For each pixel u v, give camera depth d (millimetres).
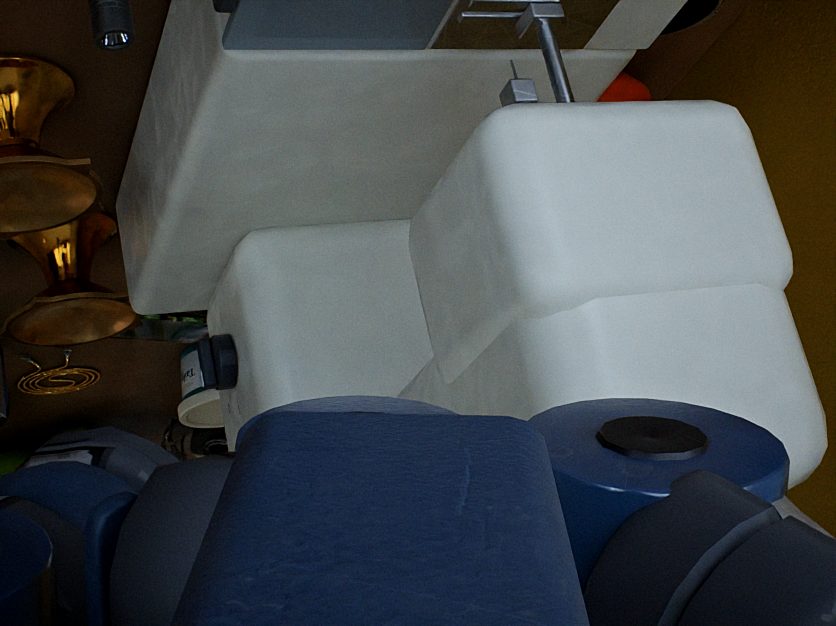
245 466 55
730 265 424
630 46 584
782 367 420
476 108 603
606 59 590
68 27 601
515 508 51
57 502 135
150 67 647
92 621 110
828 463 776
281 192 635
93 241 777
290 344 639
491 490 53
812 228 775
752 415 408
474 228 426
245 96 544
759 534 95
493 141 415
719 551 96
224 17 506
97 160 718
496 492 53
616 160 423
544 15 507
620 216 414
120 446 149
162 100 619
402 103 582
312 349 641
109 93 660
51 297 730
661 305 412
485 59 564
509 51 566
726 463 109
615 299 407
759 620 89
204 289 722
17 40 601
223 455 113
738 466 109
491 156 415
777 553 93
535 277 399
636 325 406
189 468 108
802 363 427
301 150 600
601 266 404
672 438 113
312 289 654
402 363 656
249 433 60
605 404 122
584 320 401
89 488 138
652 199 422
